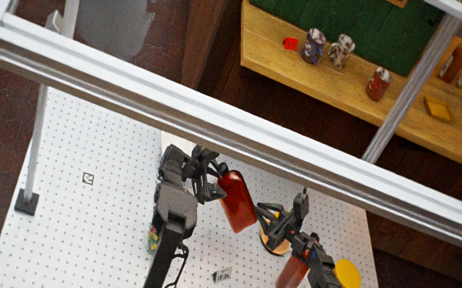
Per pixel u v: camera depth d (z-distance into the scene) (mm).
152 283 1297
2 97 2802
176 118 751
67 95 1906
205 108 761
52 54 689
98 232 1653
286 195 2078
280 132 789
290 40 2277
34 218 1591
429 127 2408
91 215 1676
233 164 2053
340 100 2240
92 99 722
